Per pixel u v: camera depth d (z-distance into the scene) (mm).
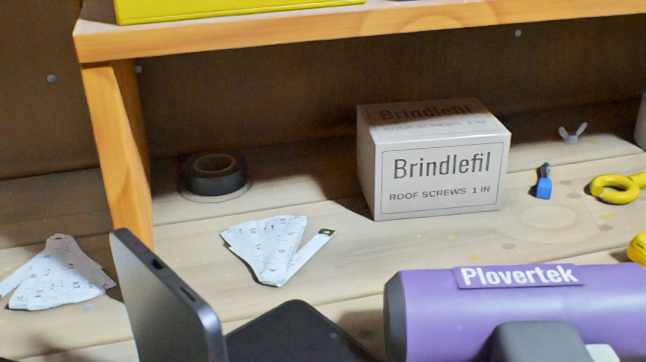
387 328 377
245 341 401
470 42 685
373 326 426
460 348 355
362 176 580
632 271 372
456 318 354
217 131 656
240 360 387
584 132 699
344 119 688
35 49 572
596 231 522
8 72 575
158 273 284
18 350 409
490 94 722
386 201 533
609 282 364
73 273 475
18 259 501
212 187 581
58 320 435
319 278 474
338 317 435
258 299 453
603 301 357
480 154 524
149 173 600
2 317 439
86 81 366
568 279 366
